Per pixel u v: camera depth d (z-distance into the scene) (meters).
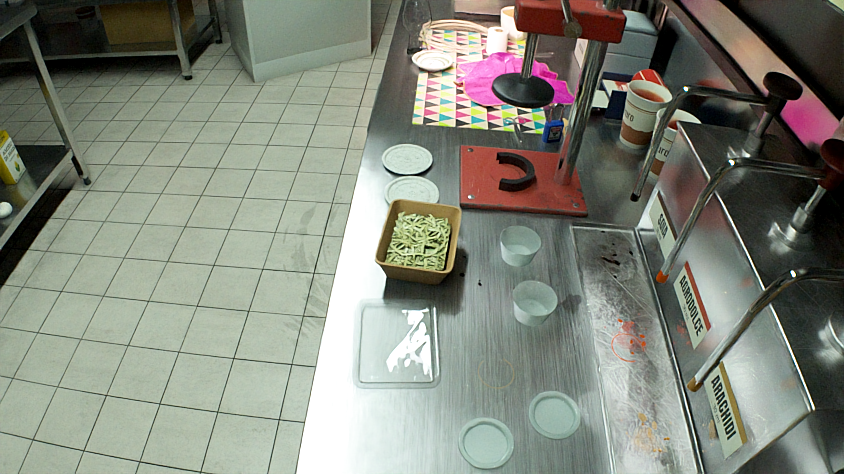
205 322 1.756
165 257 1.953
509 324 0.716
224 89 2.870
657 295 0.751
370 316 0.712
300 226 2.112
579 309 0.740
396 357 0.670
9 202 1.814
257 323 1.769
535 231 0.848
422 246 0.757
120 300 1.792
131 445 1.418
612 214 0.889
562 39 1.410
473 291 0.754
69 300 1.771
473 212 0.871
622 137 1.044
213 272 1.916
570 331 0.712
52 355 1.601
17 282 1.808
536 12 0.683
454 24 1.420
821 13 0.655
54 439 1.395
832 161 0.455
